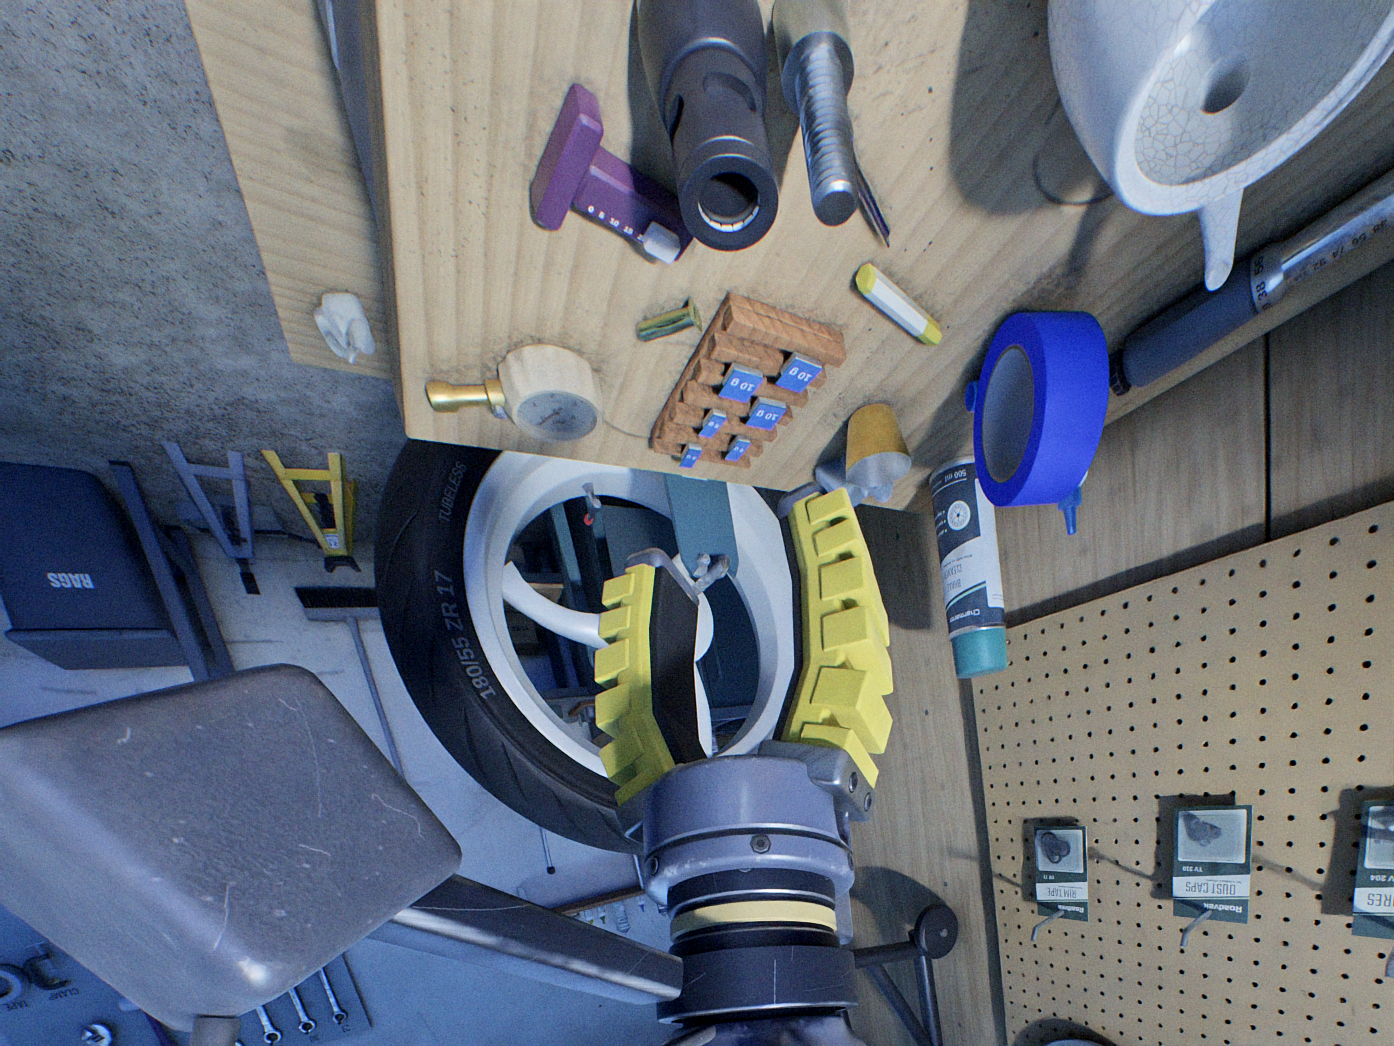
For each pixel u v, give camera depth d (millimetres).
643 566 152
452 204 244
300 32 400
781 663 863
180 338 1115
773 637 867
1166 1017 669
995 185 280
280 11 387
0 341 1034
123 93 738
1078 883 700
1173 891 606
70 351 1087
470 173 233
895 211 287
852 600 131
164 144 803
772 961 110
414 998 2325
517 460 589
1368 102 260
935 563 765
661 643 148
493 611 620
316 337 659
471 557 575
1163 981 660
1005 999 875
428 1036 2371
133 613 1475
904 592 823
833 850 122
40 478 1355
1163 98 223
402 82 198
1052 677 662
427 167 228
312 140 467
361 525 1940
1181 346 383
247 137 455
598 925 2759
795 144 246
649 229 259
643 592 150
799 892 120
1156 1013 678
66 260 925
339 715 50
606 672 148
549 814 678
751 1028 110
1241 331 422
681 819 115
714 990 109
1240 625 500
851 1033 131
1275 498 465
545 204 241
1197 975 625
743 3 182
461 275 279
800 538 136
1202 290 362
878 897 1089
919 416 480
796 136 242
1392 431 399
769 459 511
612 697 145
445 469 546
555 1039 2694
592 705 2143
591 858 2703
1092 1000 748
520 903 71
